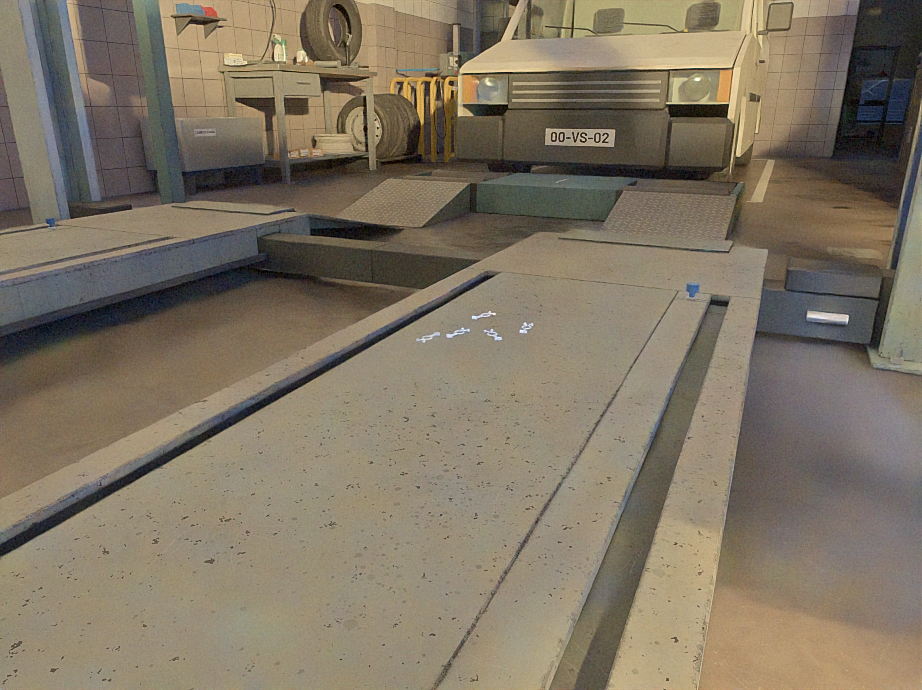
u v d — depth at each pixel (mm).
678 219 3140
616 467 775
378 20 6989
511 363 1087
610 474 760
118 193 4638
